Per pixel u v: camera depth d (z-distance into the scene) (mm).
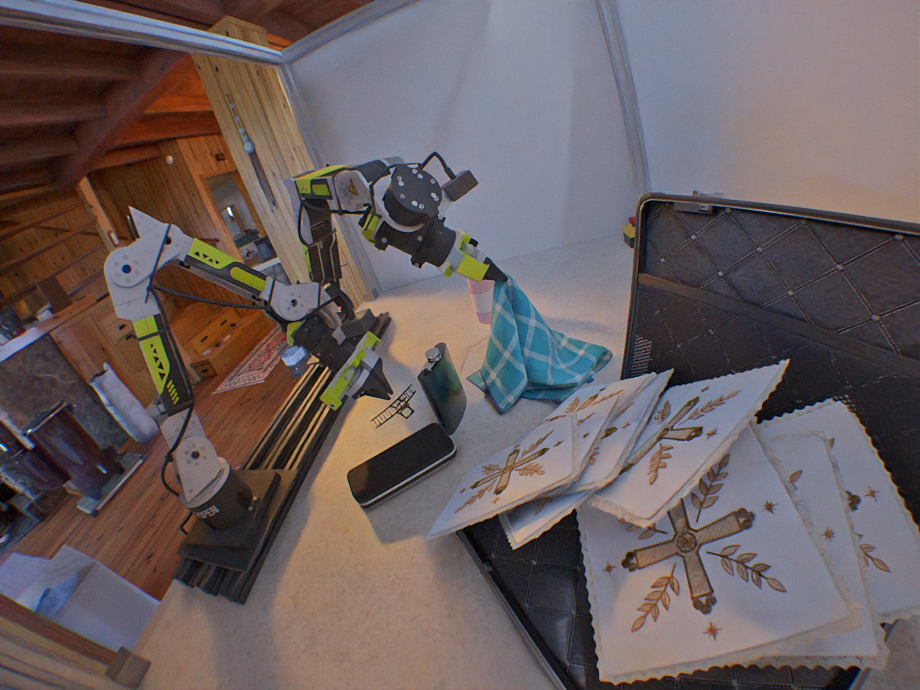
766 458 199
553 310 787
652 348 412
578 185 1016
